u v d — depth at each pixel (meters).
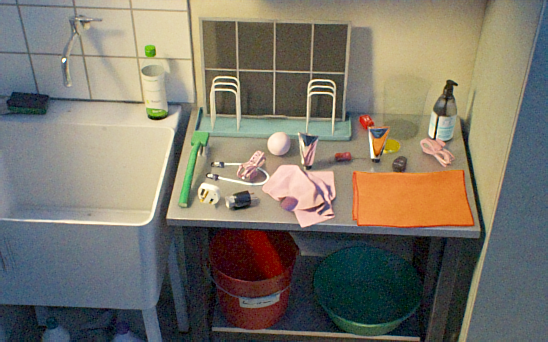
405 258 2.764
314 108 2.329
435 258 2.755
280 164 2.205
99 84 2.376
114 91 2.388
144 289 2.184
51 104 2.403
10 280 2.188
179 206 2.077
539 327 2.186
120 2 2.202
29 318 2.899
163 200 2.195
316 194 2.071
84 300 2.229
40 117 2.354
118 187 2.457
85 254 2.098
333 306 2.562
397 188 2.123
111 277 2.155
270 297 2.347
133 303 2.226
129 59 2.315
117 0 2.199
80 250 2.088
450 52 2.247
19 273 2.166
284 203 2.048
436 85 2.317
